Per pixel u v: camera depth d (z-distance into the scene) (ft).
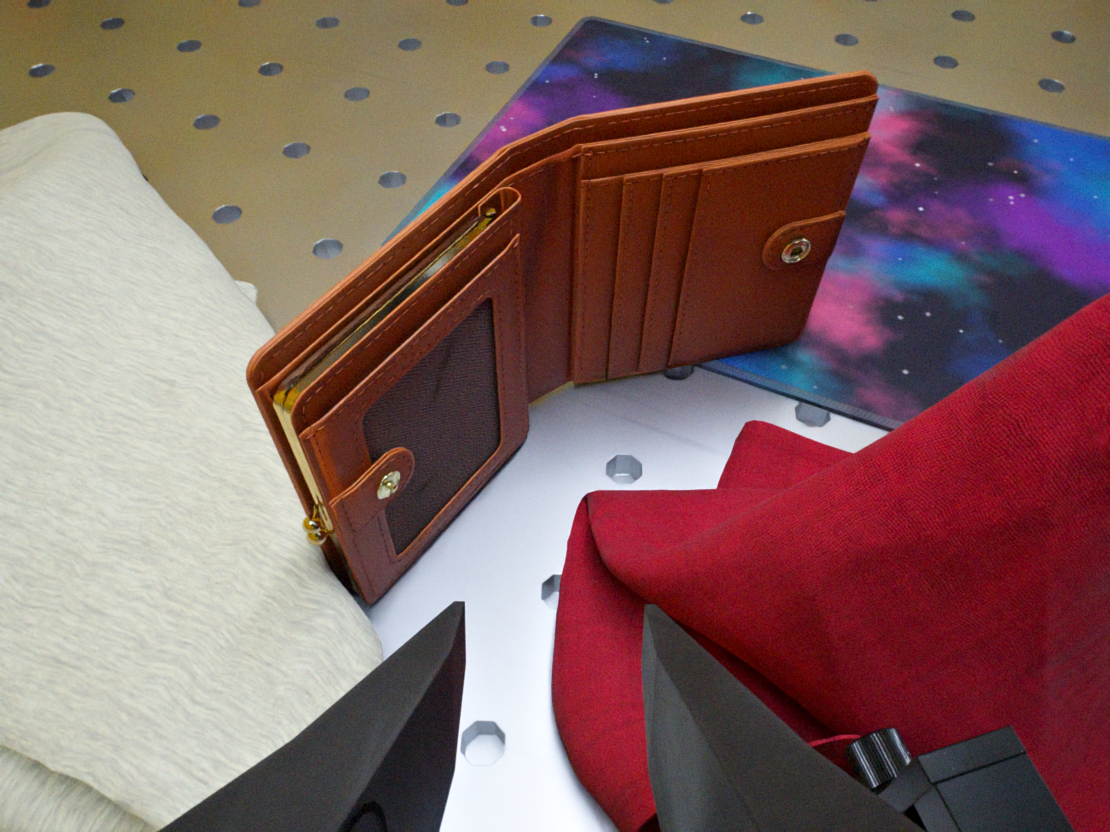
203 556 0.814
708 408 1.045
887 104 1.413
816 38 1.548
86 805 0.743
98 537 0.835
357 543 0.792
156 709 0.738
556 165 0.783
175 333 0.949
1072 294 1.151
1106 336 0.533
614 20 1.584
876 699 0.685
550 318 0.933
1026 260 1.191
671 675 0.333
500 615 0.884
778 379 1.063
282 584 0.786
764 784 0.265
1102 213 1.250
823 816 0.251
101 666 0.765
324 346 0.650
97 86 1.453
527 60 1.504
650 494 0.910
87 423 0.884
